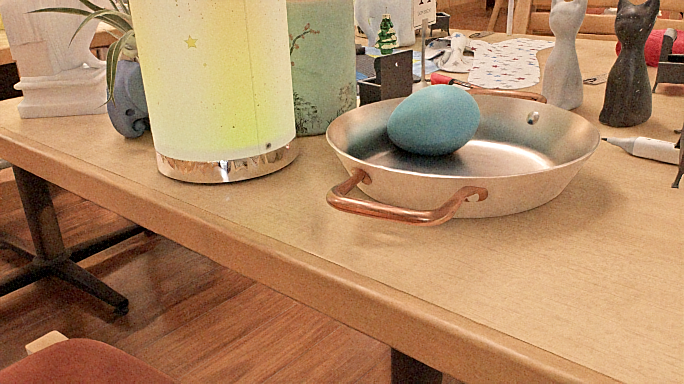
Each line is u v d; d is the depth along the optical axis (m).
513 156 0.504
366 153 0.511
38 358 0.674
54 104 0.675
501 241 0.375
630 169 0.473
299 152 0.540
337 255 0.367
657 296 0.315
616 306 0.308
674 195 0.427
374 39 0.977
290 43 0.541
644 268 0.340
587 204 0.419
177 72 0.443
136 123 0.592
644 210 0.407
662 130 0.555
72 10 0.548
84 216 2.151
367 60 0.878
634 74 0.549
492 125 0.534
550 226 0.391
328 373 1.341
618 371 0.264
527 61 0.828
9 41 0.646
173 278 1.738
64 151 0.568
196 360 1.400
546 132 0.499
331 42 0.549
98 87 0.686
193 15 0.424
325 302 0.357
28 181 1.615
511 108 0.527
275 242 0.387
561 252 0.360
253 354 1.411
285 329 1.494
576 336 0.287
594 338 0.286
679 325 0.292
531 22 1.457
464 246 0.371
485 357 0.289
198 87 0.444
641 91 0.558
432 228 0.395
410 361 0.880
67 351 0.684
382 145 0.527
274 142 0.484
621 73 0.553
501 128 0.530
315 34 0.540
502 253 0.362
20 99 0.760
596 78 0.732
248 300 1.618
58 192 2.365
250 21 0.438
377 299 0.327
